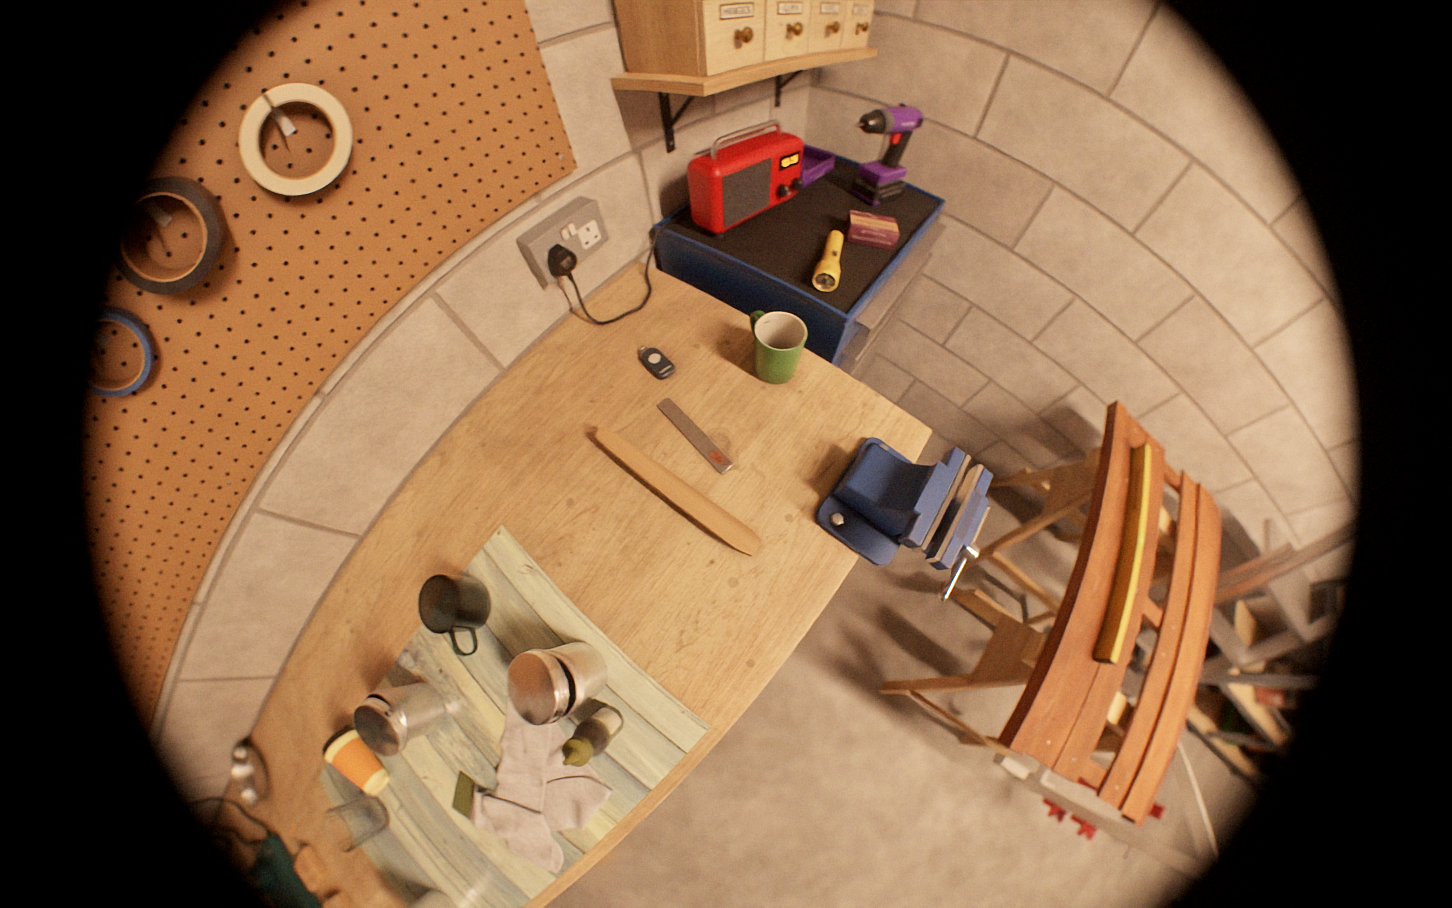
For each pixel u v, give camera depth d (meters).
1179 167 0.278
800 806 0.974
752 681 0.416
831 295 0.571
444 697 0.401
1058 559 1.244
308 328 0.267
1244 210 0.215
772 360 0.511
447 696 0.402
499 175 0.360
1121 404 0.690
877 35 0.486
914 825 0.897
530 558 0.483
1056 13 0.237
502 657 0.429
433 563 0.482
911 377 1.366
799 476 0.516
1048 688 0.471
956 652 1.152
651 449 0.541
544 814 0.339
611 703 0.407
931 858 0.824
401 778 0.341
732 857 0.900
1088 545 0.579
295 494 0.349
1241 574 0.428
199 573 0.210
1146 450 0.587
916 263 0.650
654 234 0.704
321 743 0.344
